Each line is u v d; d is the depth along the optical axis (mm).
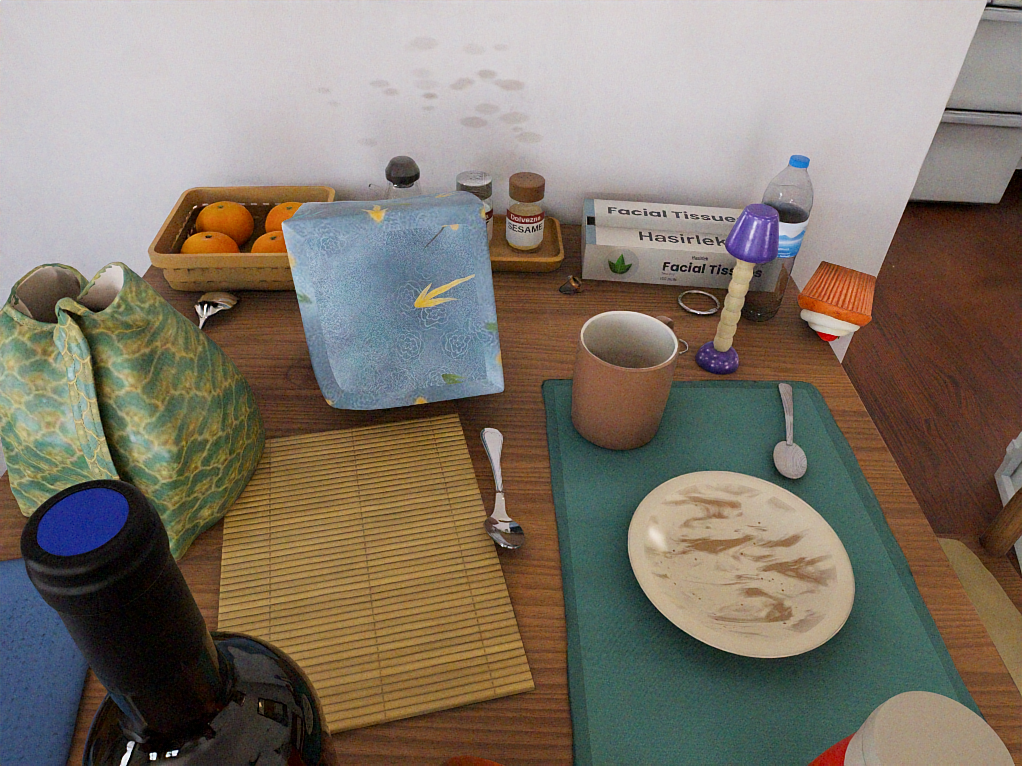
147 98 834
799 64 815
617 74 822
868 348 1949
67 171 890
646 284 826
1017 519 856
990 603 796
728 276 815
